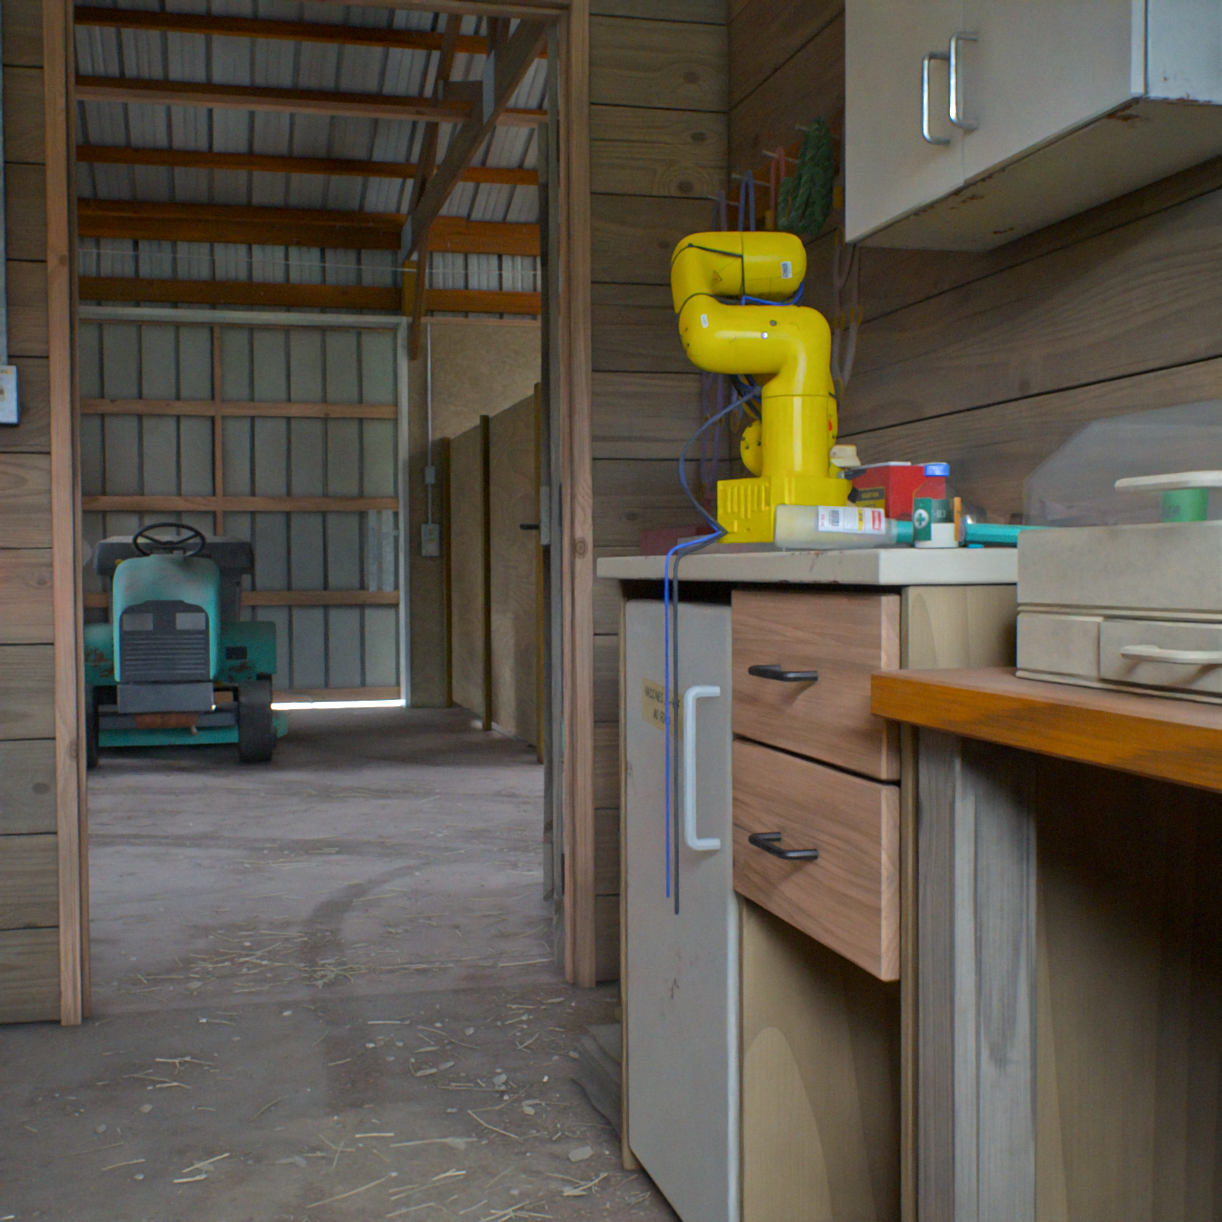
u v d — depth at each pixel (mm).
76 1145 2399
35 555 2999
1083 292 1964
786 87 2968
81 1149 2382
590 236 3235
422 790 6217
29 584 2999
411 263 9841
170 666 6725
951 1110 1212
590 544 3253
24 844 3011
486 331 9947
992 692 1079
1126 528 1032
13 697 2997
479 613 8818
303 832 5234
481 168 9402
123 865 4675
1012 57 1700
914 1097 1333
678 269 1949
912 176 1947
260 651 8014
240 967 3467
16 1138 2430
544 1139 2412
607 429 3259
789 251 1988
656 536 3040
